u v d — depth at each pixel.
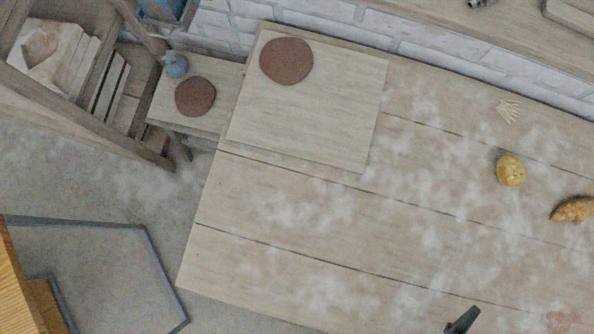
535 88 0.903
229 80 1.219
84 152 1.824
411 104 0.942
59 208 1.781
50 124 1.350
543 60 0.468
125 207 1.777
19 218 0.881
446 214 0.915
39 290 1.653
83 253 1.744
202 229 0.902
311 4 0.872
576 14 0.444
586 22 0.442
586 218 0.854
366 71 0.943
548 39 0.457
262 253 0.891
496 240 0.884
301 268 0.884
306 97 0.934
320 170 0.919
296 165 0.922
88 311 1.699
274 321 1.684
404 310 0.863
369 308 0.866
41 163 1.820
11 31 0.678
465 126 0.931
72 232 1.761
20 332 0.745
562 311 0.850
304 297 0.873
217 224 0.903
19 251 1.748
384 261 0.883
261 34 0.963
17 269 0.783
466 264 0.877
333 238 0.894
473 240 0.886
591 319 0.843
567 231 0.882
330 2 0.842
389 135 0.930
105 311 1.698
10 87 0.676
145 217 1.768
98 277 1.725
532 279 0.866
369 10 0.828
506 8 0.465
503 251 0.879
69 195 1.790
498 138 0.924
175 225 1.760
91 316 1.695
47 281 1.723
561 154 0.915
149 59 1.381
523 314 0.853
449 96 0.944
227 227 0.902
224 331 1.679
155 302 1.704
